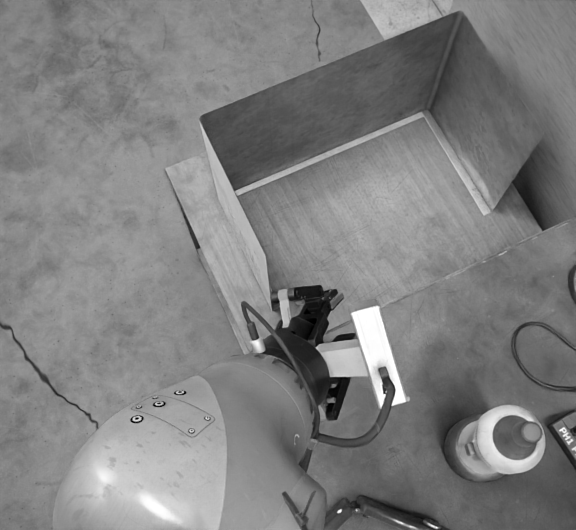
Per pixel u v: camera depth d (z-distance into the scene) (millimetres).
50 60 2065
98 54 2071
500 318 885
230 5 2124
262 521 439
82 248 1879
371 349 606
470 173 1380
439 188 1383
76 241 1886
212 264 1336
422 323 883
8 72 2053
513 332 879
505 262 908
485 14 1282
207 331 1806
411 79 1292
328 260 1337
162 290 1841
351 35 2088
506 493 819
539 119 1261
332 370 630
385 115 1378
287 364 585
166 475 424
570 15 1064
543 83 1204
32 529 1658
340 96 1232
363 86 1236
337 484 823
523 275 903
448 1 2124
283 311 651
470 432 760
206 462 435
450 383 860
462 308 889
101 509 417
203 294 1837
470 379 861
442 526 808
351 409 850
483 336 878
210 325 1811
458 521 810
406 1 2125
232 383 513
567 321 883
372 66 1188
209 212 1370
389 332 880
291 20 2106
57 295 1838
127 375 1771
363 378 862
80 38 2089
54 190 1933
